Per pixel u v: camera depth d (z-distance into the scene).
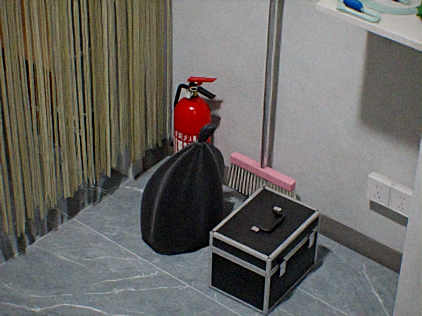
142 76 3.823
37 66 3.394
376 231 3.707
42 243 3.796
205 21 3.779
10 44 3.258
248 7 3.624
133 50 3.736
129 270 3.698
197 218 3.684
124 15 3.638
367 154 3.579
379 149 3.536
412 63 3.302
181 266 3.720
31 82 3.410
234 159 3.881
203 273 3.695
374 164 3.579
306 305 3.584
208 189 3.677
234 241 3.471
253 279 3.492
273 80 3.699
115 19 3.759
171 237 3.704
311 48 3.529
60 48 3.443
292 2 3.494
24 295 3.590
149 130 3.987
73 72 3.549
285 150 3.811
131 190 4.043
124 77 3.768
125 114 3.853
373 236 3.726
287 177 3.786
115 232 3.852
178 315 3.533
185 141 3.907
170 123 4.137
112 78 3.702
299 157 3.783
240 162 3.868
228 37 3.743
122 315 3.527
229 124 3.933
